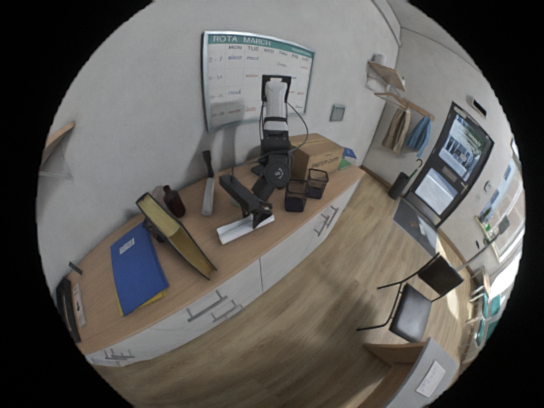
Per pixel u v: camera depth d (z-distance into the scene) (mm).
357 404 335
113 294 228
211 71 344
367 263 1367
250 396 484
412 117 1399
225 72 380
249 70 429
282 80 338
